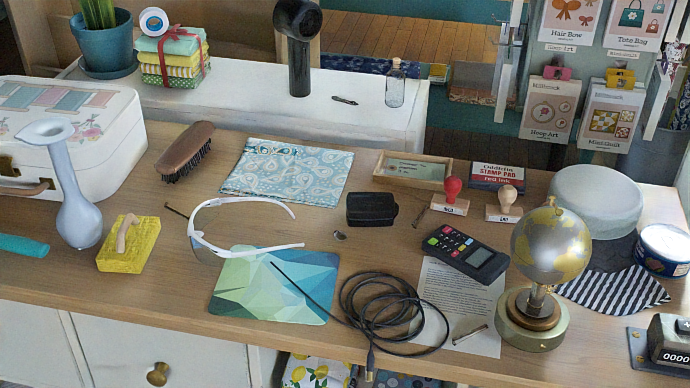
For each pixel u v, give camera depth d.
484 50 3.661
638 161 2.280
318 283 1.012
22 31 2.097
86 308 0.989
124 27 1.426
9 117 1.168
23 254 1.030
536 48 1.595
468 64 2.843
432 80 2.920
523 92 1.666
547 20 1.495
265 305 0.976
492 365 0.898
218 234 1.102
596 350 0.920
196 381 1.092
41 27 2.171
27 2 2.092
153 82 1.443
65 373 1.163
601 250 1.075
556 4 1.471
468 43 3.729
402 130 1.323
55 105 1.202
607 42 1.496
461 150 2.888
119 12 1.497
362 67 2.892
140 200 1.171
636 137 2.251
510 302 0.935
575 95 1.586
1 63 3.487
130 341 1.066
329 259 1.054
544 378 0.882
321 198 1.173
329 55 2.982
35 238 1.090
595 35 1.547
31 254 1.025
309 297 0.985
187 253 1.065
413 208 1.161
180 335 1.028
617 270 1.039
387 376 1.126
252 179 1.216
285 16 1.302
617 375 0.887
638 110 1.562
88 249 1.071
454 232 1.085
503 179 1.200
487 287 1.012
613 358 0.909
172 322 0.964
